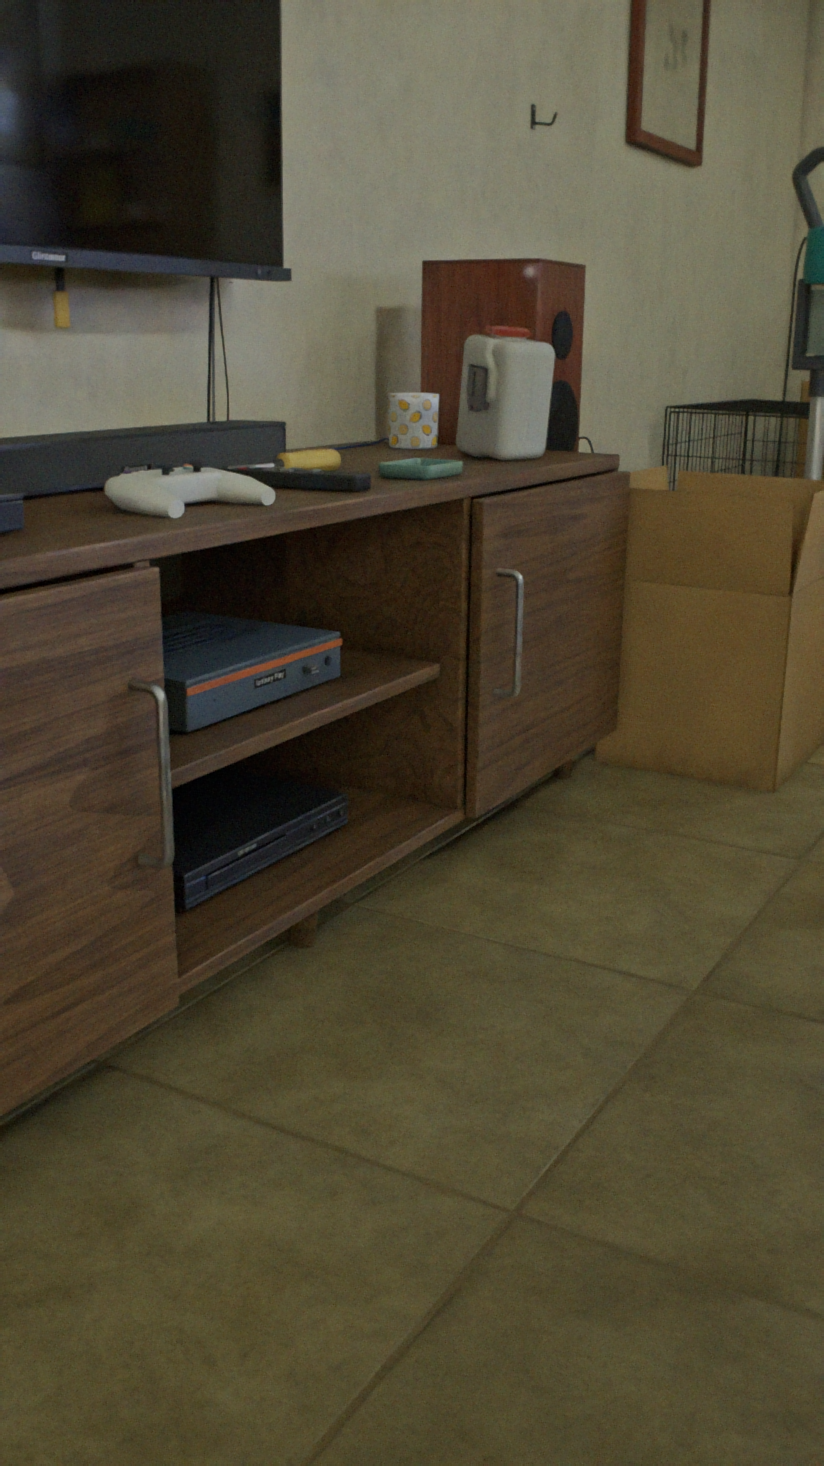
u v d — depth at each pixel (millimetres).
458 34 2433
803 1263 1017
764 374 4448
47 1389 881
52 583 1197
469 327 2203
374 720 1789
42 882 1068
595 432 3268
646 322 3454
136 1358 912
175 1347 923
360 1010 1405
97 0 1518
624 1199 1095
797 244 4525
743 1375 903
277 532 1309
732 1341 935
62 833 1080
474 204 2581
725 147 3789
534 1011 1407
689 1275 1007
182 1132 1181
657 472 2346
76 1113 1207
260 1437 846
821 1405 875
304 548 1779
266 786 1694
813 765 2247
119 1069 1286
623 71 3097
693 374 3830
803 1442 844
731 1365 912
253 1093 1246
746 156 3963
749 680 2084
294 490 1498
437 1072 1287
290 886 1501
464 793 1818
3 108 1428
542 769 1925
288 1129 1192
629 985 1467
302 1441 843
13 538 1120
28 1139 1166
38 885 1065
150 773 1166
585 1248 1034
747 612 2060
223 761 1339
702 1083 1271
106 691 1101
